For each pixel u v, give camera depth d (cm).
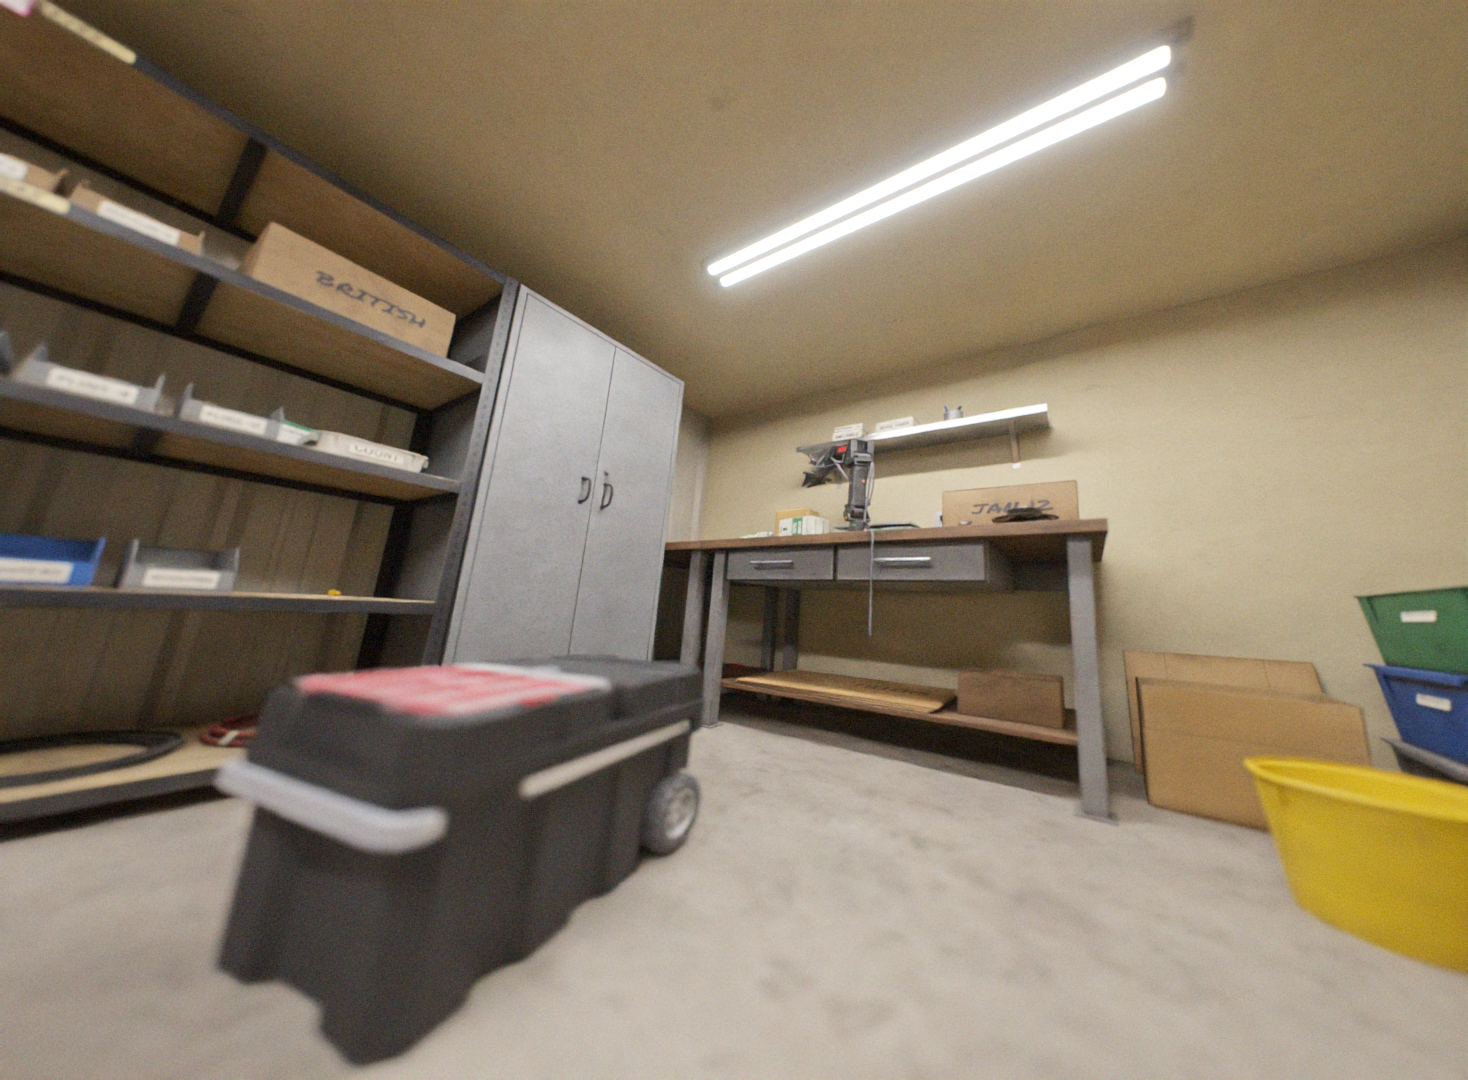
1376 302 145.1
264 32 101.9
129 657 112.6
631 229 150.5
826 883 76.4
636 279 173.5
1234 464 155.5
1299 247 144.6
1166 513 162.7
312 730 54.5
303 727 55.1
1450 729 100.3
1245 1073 47.0
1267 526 148.1
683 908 68.3
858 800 111.3
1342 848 70.3
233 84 112.8
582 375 166.5
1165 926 69.7
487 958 53.4
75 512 107.6
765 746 151.8
